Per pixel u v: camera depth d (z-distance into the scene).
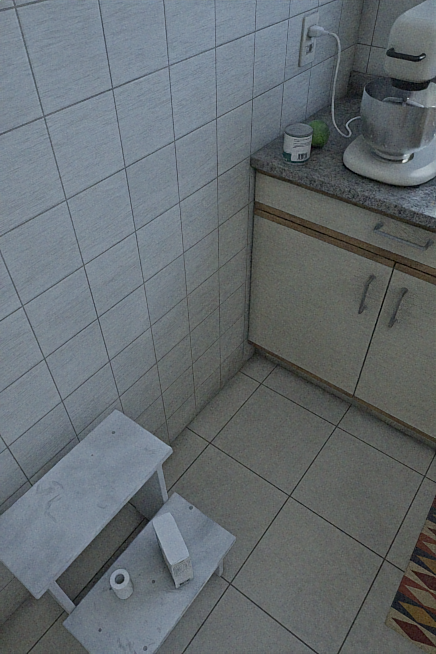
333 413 1.776
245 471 1.615
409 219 1.120
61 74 0.745
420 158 1.204
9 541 0.971
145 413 1.445
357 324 1.452
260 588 1.358
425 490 1.560
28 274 0.862
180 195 1.125
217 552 1.191
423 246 1.167
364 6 1.453
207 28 0.960
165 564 1.172
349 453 1.658
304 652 1.248
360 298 1.386
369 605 1.324
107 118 0.855
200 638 1.273
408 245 1.149
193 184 1.148
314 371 1.712
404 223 1.163
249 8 1.037
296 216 1.355
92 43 0.766
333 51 1.427
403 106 1.048
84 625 1.080
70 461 1.097
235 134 1.200
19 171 0.759
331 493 1.557
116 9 0.774
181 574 1.078
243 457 1.652
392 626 1.283
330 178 1.207
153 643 1.054
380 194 1.150
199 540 1.212
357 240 1.275
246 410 1.789
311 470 1.615
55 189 0.830
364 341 1.476
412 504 1.527
